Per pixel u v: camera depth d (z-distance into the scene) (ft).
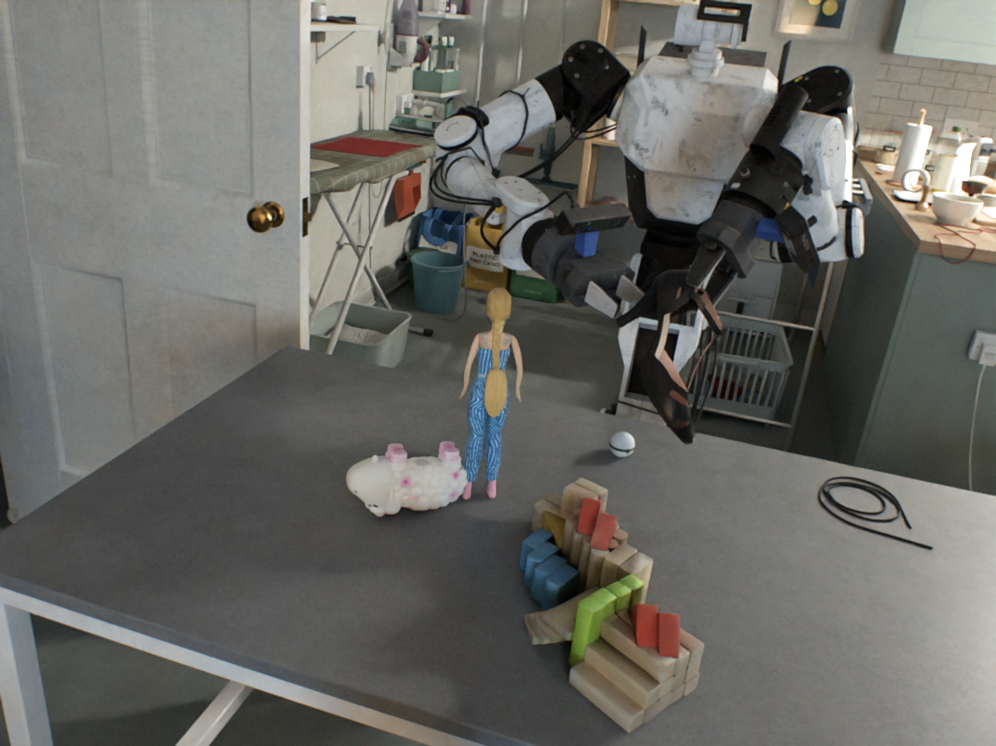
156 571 3.059
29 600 3.019
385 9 12.176
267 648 2.756
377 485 3.386
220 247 5.748
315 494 3.624
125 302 6.156
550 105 5.008
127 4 5.293
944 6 11.475
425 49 12.527
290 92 5.194
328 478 3.752
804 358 13.225
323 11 9.466
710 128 4.725
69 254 6.145
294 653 2.747
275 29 5.074
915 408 8.733
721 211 3.626
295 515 3.467
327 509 3.528
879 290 9.579
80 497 3.441
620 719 2.574
